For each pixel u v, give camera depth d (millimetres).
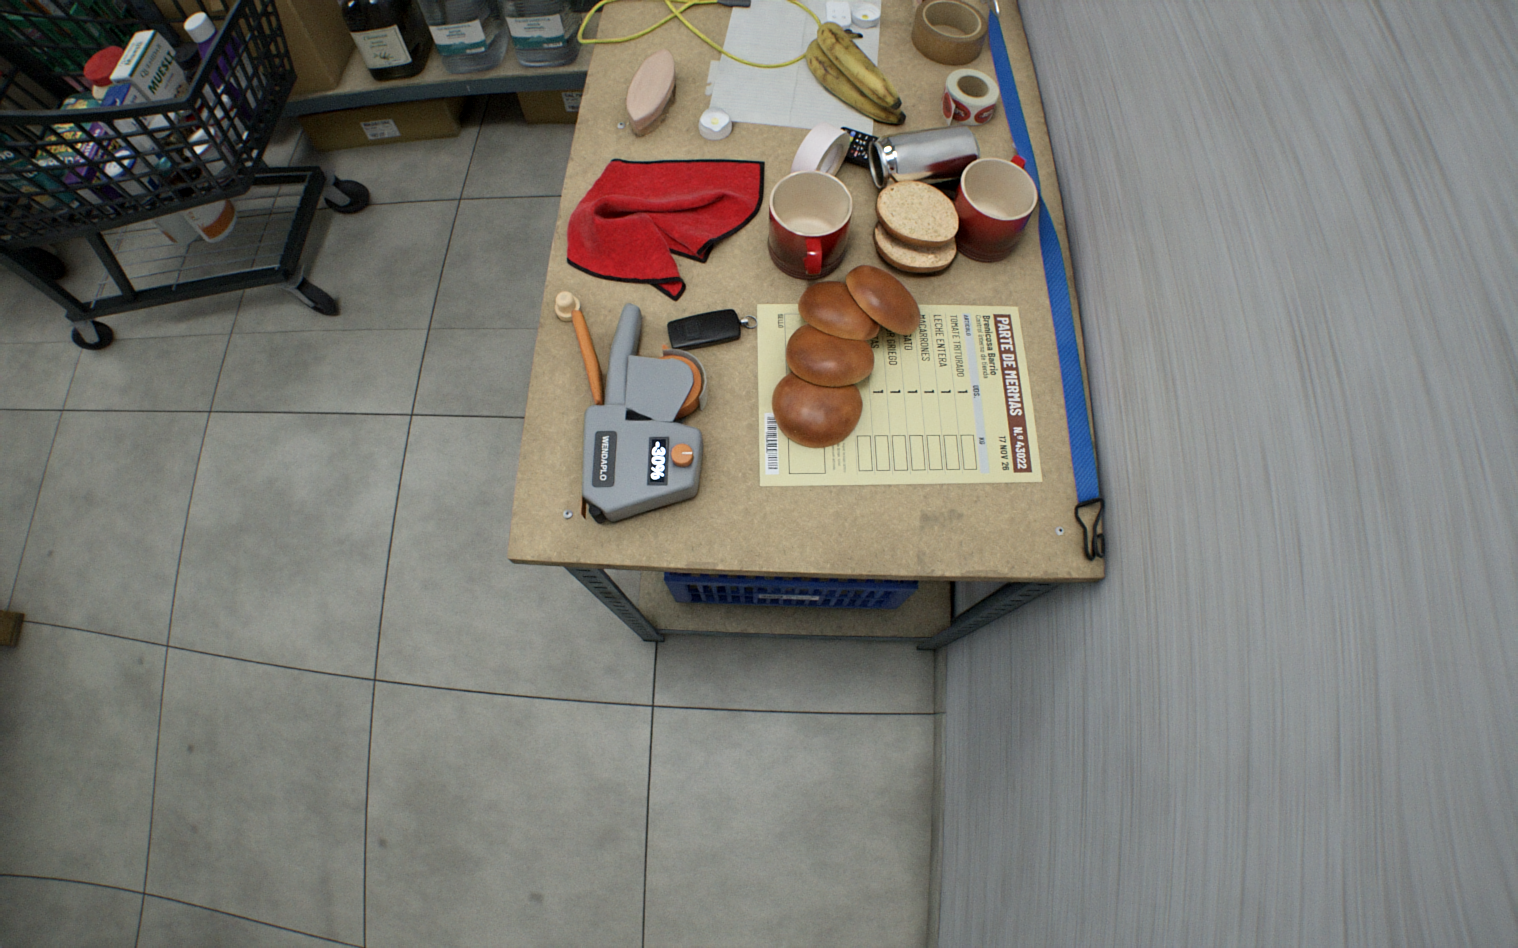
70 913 1397
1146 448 744
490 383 1819
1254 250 539
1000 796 1132
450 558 1692
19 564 1657
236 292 1906
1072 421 873
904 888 1488
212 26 1229
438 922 1445
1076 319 915
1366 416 410
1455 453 330
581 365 890
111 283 1929
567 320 902
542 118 2039
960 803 1358
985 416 874
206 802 1496
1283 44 461
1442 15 323
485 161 2023
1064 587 953
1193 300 645
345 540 1700
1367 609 399
